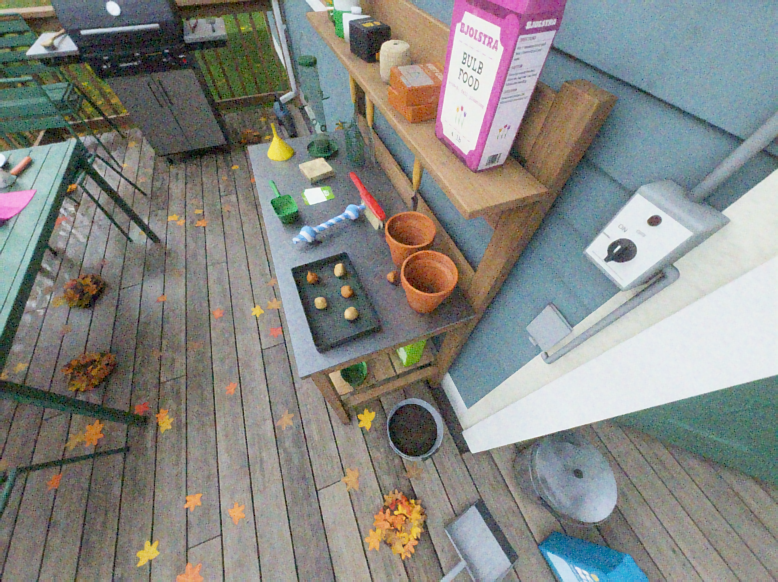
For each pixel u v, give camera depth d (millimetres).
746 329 334
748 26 282
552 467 1101
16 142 2442
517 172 500
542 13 333
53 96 2282
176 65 2133
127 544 1199
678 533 1232
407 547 1175
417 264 805
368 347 777
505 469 1358
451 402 1503
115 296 1886
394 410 1323
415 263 801
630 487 1322
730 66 299
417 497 1296
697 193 335
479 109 434
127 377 1589
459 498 1295
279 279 902
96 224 2261
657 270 389
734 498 1302
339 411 1202
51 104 1804
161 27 1986
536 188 476
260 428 1450
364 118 1300
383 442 1419
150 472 1341
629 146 405
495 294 778
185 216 2323
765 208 303
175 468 1351
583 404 609
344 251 970
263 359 1670
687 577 1155
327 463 1367
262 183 1175
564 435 1164
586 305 546
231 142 2944
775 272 299
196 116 2455
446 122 517
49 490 1300
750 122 296
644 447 1414
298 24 2295
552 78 482
